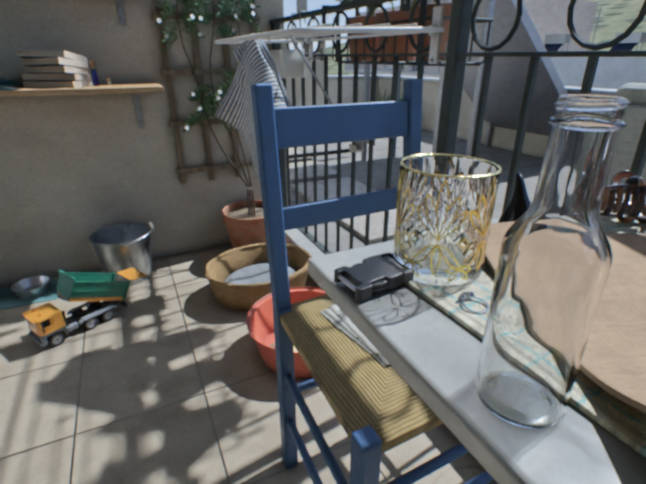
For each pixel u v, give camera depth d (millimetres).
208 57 1768
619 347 262
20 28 1468
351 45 1384
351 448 535
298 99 4663
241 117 1333
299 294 1483
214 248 2090
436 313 313
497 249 378
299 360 1193
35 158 1628
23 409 1135
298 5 1535
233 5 1707
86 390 1200
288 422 905
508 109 3906
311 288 1489
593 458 200
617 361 247
